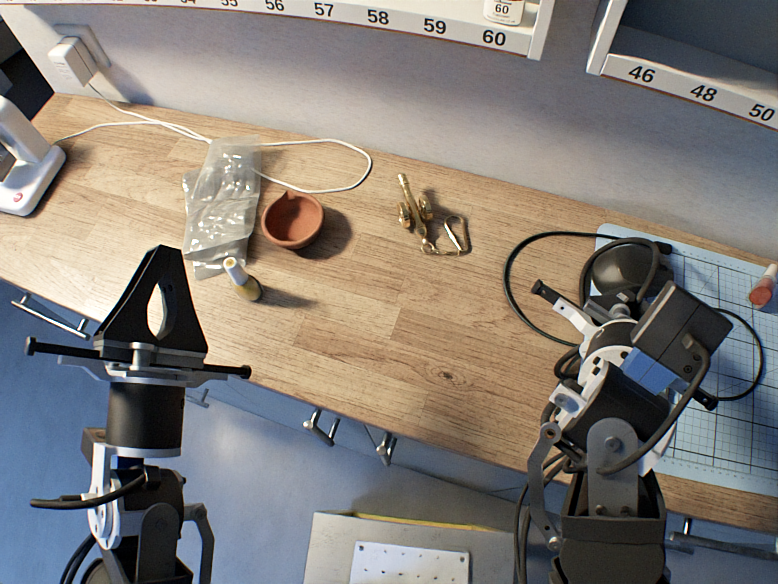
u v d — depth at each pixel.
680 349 0.244
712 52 0.369
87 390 1.395
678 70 0.340
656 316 0.247
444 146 0.623
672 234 0.579
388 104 0.587
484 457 0.472
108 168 0.667
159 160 0.667
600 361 0.279
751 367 0.493
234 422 1.343
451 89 0.533
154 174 0.655
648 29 0.378
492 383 0.506
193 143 0.678
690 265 0.555
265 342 0.536
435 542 0.772
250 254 0.588
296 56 0.560
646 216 0.603
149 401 0.304
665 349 0.247
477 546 0.766
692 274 0.550
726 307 0.528
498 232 0.588
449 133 0.599
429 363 0.518
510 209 0.603
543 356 0.516
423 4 0.400
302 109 0.646
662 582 0.274
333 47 0.531
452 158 0.639
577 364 0.510
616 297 0.403
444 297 0.552
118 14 0.570
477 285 0.557
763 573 1.072
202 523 0.319
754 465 0.445
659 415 0.249
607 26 0.327
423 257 0.577
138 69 0.668
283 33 0.532
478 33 0.374
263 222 0.570
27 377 1.417
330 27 0.505
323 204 0.617
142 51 0.628
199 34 0.570
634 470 0.241
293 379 0.516
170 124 0.695
